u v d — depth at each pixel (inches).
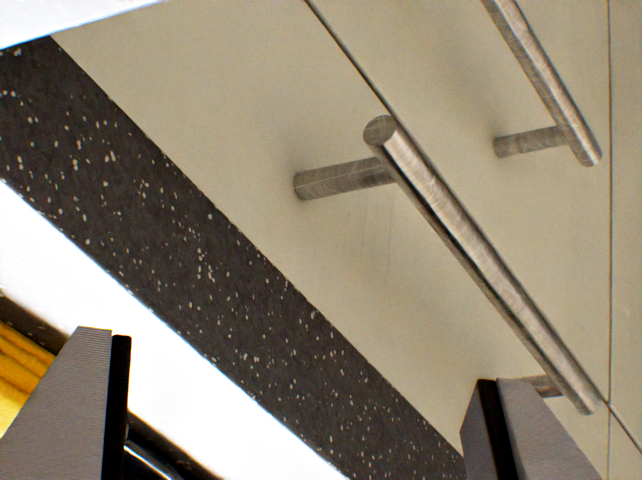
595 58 33.23
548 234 27.74
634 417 31.22
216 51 17.42
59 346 13.26
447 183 23.52
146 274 12.43
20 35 9.40
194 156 16.56
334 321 19.01
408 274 21.42
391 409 16.36
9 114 11.09
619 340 31.06
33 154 11.28
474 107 25.20
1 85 11.05
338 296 19.24
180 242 13.00
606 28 34.71
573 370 22.13
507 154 25.71
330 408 15.04
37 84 11.47
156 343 12.97
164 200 12.88
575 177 30.04
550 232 27.87
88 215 11.81
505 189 25.92
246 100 17.88
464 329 23.04
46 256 11.85
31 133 11.30
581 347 28.49
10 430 4.82
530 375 25.50
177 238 12.97
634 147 35.13
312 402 14.71
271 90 18.52
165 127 16.11
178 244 12.96
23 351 13.04
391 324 20.59
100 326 12.81
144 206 12.58
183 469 15.29
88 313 12.63
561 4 31.43
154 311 12.48
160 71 16.21
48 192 11.38
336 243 19.45
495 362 24.04
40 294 12.43
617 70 34.94
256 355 13.87
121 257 12.13
